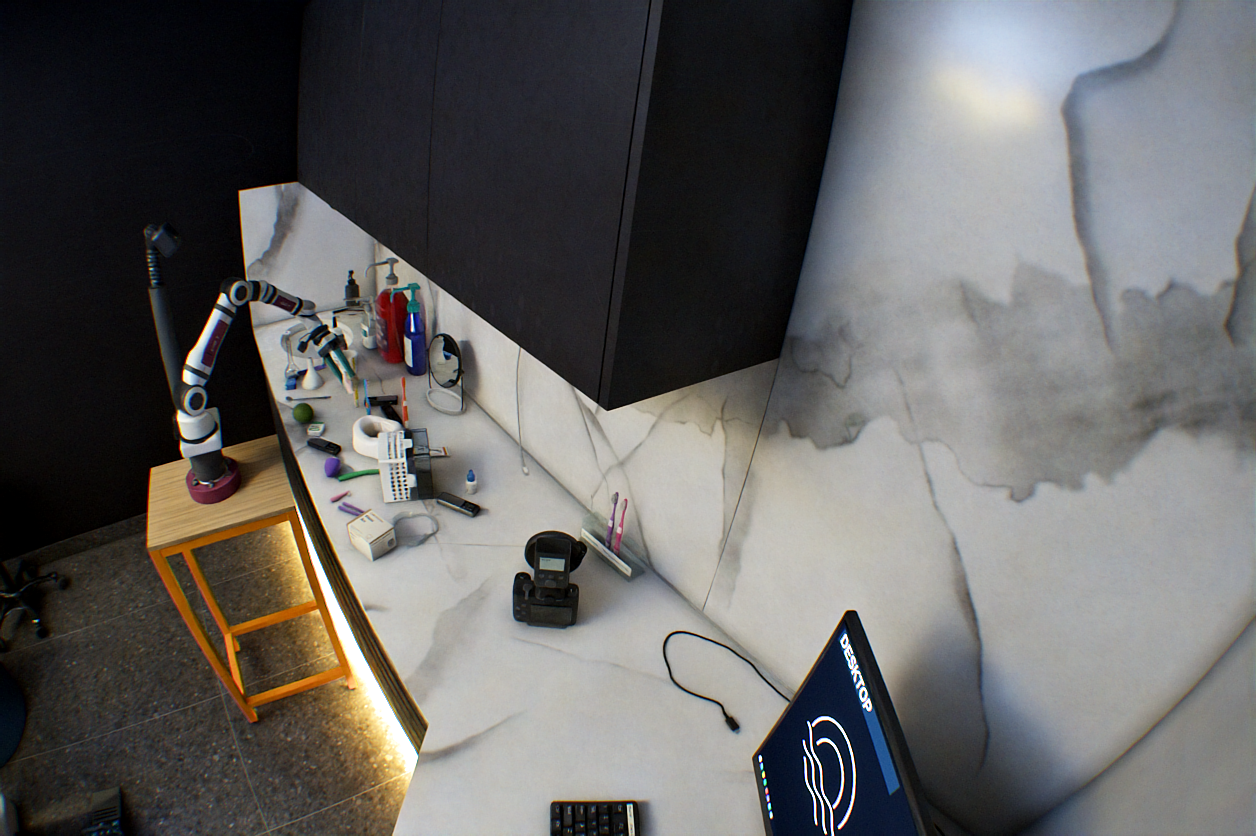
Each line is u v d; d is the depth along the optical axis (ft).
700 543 3.697
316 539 6.189
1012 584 2.072
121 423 6.197
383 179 3.547
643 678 3.343
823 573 2.948
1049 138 1.517
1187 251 1.212
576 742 2.893
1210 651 1.280
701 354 2.382
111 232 4.834
